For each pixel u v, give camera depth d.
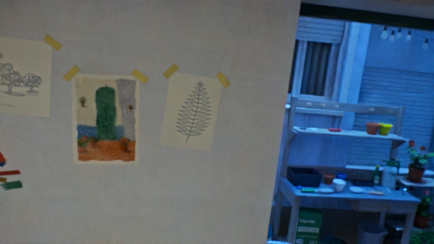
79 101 0.949
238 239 1.082
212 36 0.958
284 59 0.992
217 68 0.975
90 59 0.933
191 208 1.045
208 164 1.025
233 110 1.003
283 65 0.995
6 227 0.993
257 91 1.001
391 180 3.410
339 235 3.758
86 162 0.982
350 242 3.624
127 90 0.958
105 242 1.035
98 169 0.991
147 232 1.044
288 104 3.581
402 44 3.547
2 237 0.997
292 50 0.990
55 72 0.929
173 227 1.050
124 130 0.977
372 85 3.611
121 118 0.970
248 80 0.992
